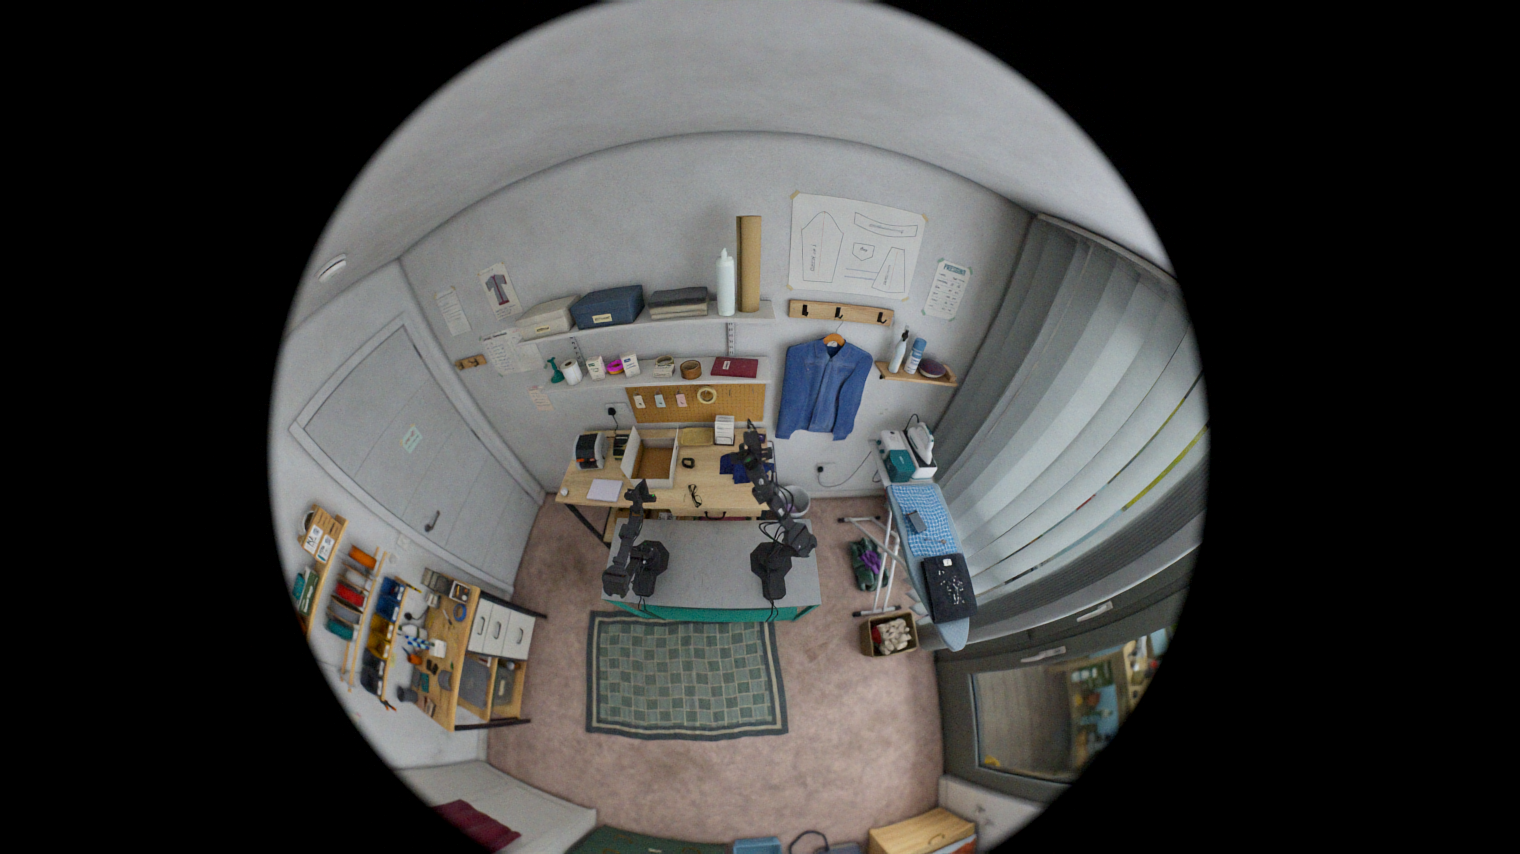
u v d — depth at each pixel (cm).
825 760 110.6
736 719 133.6
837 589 191.4
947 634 92.8
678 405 157.4
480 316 107.9
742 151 67.1
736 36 11.3
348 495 55.3
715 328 127.5
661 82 22.9
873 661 153.6
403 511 92.1
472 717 92.6
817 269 103.6
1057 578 61.3
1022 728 85.7
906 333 111.4
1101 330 42.7
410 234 46.8
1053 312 61.8
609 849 45.5
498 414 166.2
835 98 28.8
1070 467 64.8
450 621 93.9
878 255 95.5
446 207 46.5
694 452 165.5
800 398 150.7
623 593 92.9
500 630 121.4
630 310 99.2
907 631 150.9
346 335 46.6
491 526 169.8
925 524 130.6
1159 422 25.0
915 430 152.5
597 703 134.0
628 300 95.2
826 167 69.9
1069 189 19.8
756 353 138.2
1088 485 55.3
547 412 167.1
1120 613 33.2
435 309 96.5
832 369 135.6
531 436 185.5
